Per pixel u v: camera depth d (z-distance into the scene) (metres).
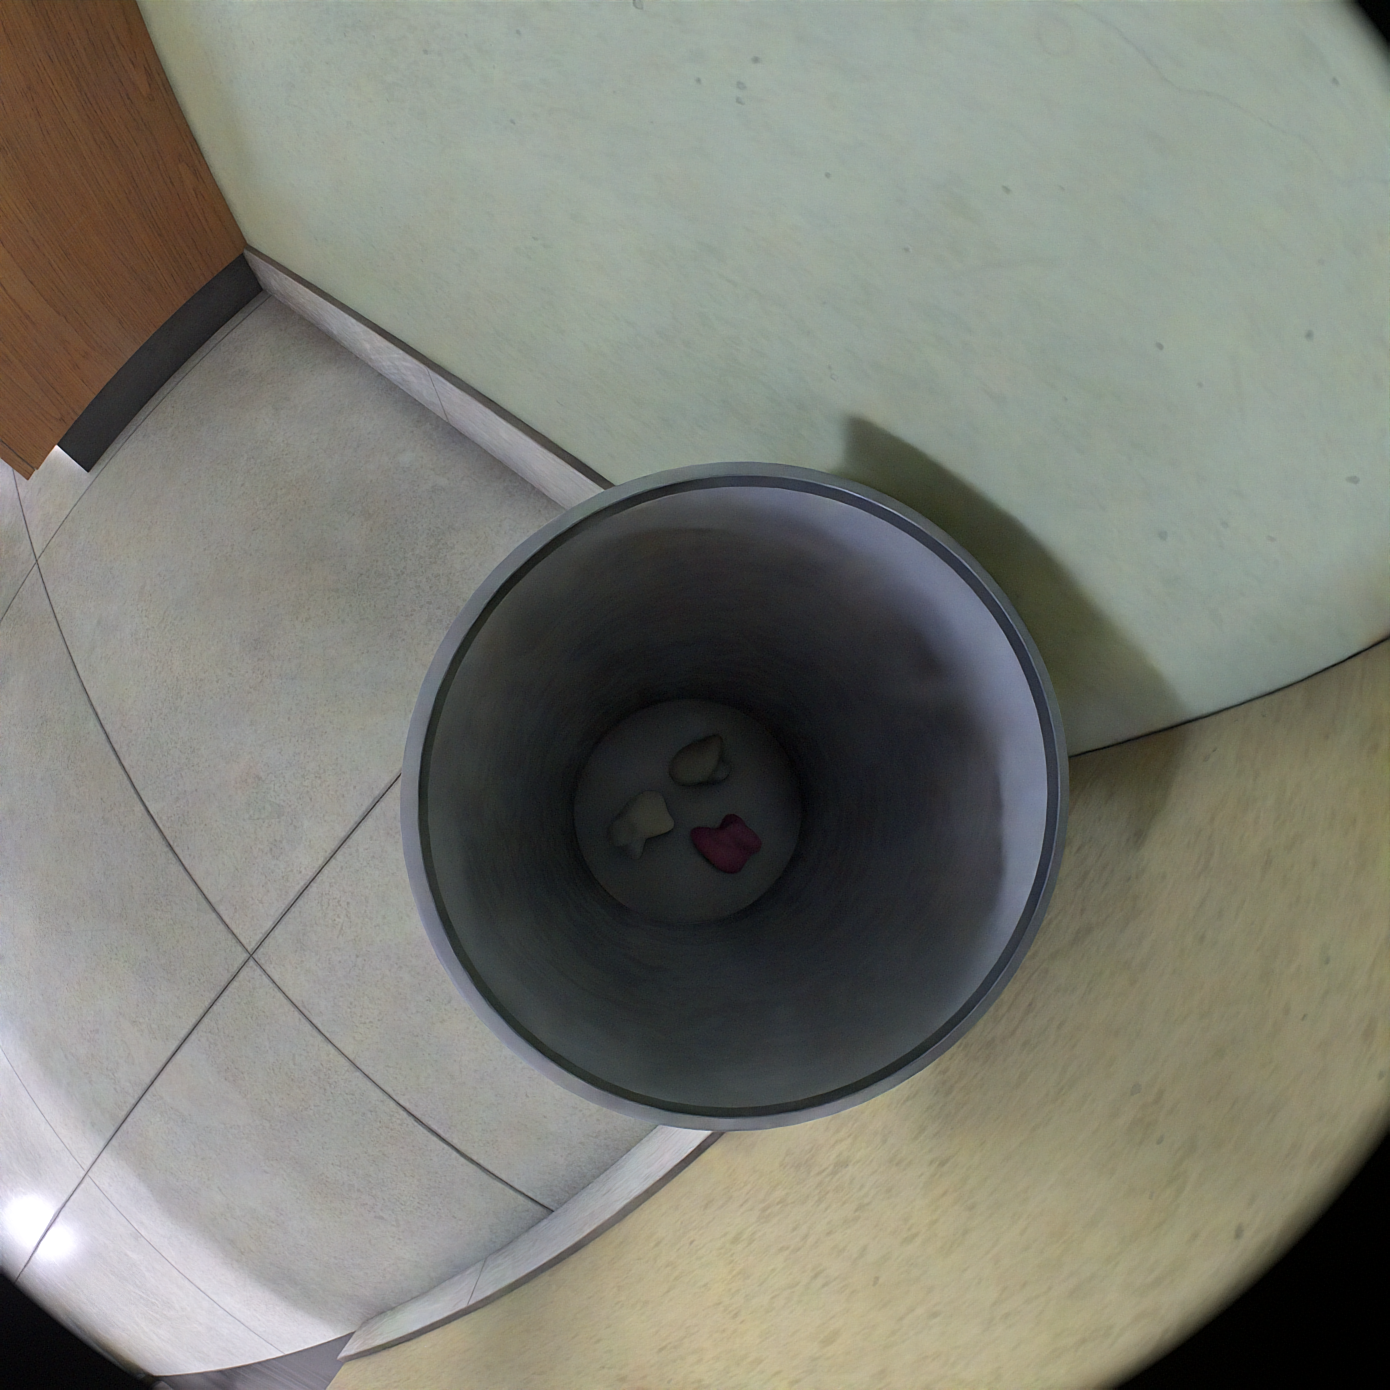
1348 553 0.086
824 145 0.143
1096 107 0.078
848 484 0.205
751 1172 0.223
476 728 0.211
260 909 0.409
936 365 0.183
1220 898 0.113
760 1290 0.123
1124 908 0.161
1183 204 0.079
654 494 0.209
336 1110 0.342
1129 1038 0.109
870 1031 0.164
